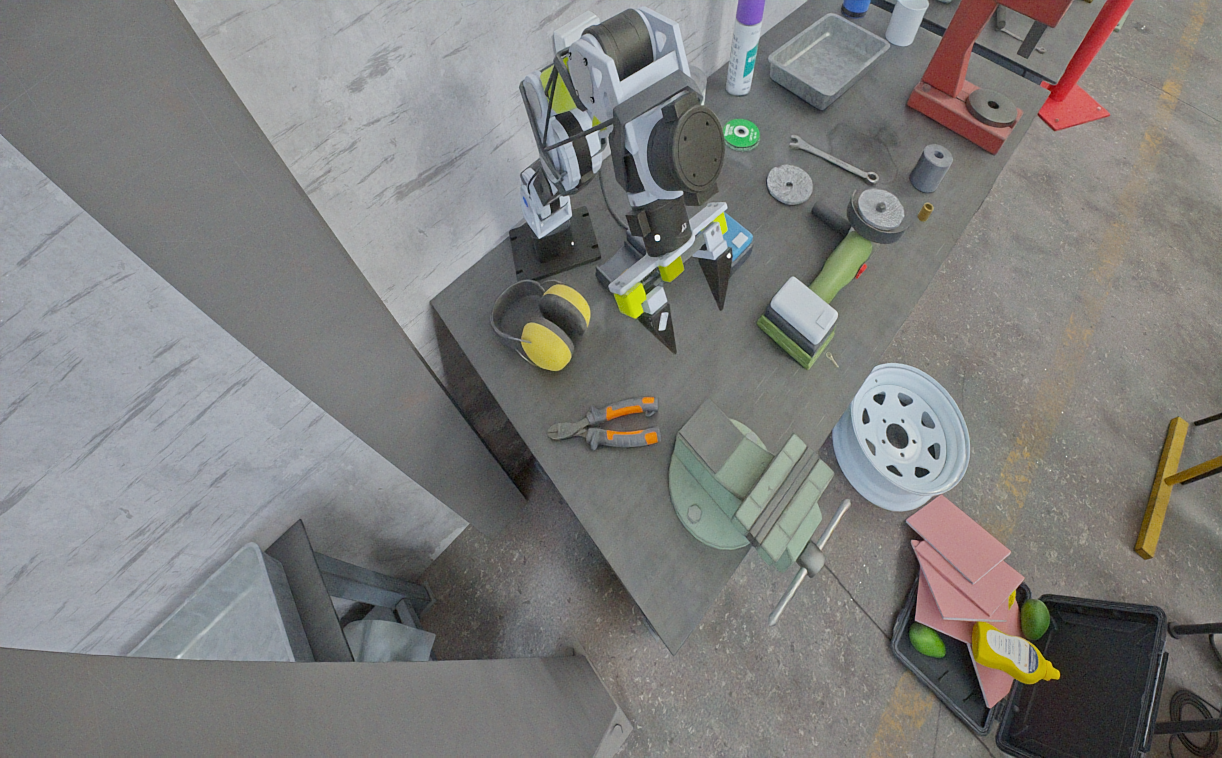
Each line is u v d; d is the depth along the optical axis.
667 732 1.159
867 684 1.177
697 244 0.460
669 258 0.427
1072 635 1.078
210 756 0.138
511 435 1.341
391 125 0.608
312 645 0.746
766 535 0.476
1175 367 1.532
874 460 1.347
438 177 0.707
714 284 0.491
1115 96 2.281
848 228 0.811
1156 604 1.195
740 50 0.976
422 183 0.691
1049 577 1.257
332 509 0.925
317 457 0.820
